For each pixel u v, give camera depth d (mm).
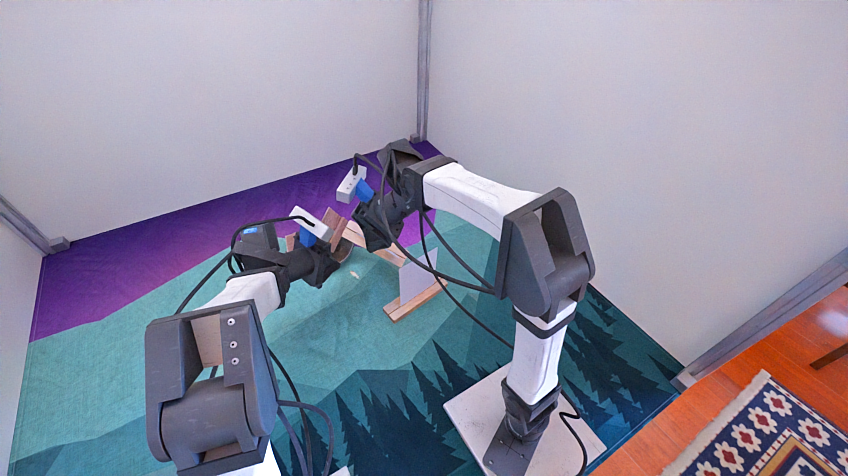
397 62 1132
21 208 871
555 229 414
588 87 712
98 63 776
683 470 1295
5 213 837
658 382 733
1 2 656
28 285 844
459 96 1088
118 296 858
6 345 714
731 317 637
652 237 712
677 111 591
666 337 768
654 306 766
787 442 1368
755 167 529
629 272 789
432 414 684
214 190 1092
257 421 312
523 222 372
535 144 891
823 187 475
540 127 857
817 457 1335
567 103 768
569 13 690
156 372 310
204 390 317
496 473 599
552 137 837
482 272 925
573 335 804
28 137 794
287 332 798
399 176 628
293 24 917
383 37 1058
